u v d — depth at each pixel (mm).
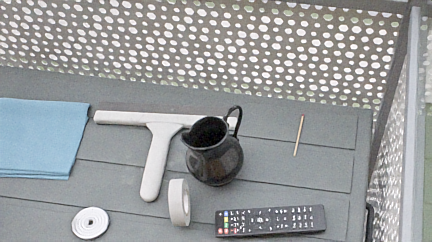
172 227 774
